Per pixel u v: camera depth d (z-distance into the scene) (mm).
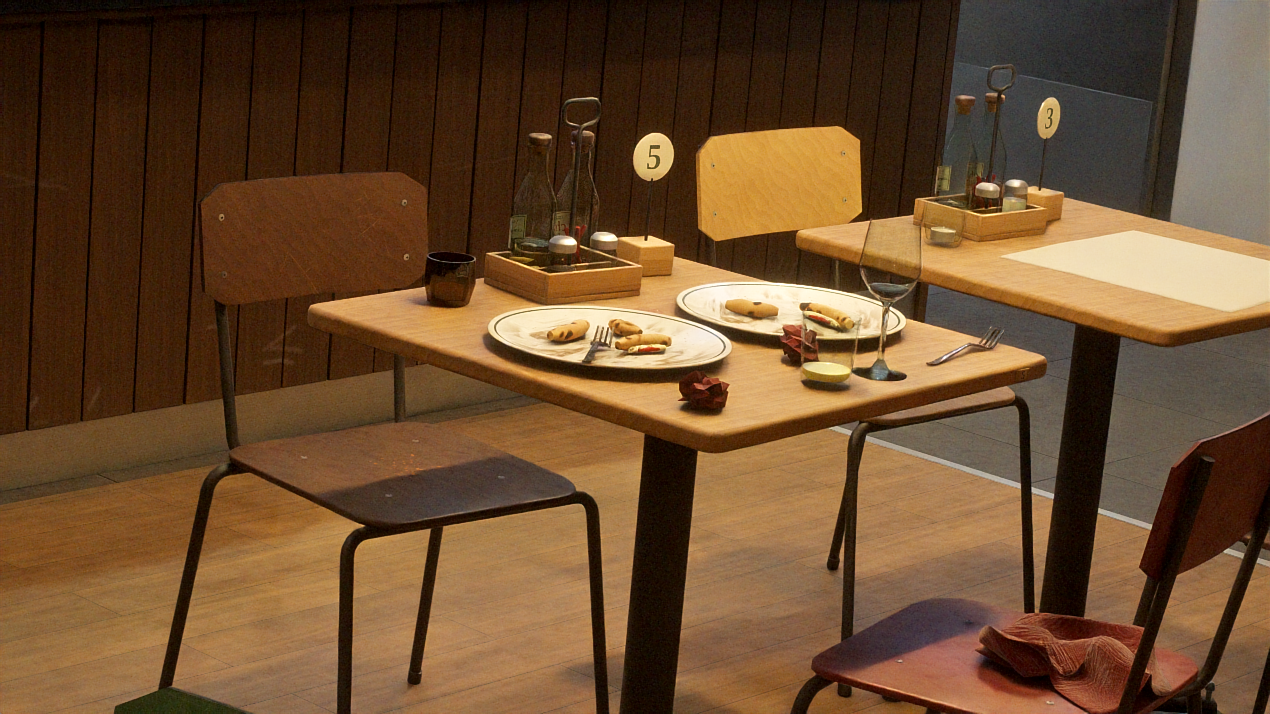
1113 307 4234
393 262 4423
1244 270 4575
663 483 3880
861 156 7065
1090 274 4442
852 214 5198
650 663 3940
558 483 4220
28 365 5396
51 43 5259
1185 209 8009
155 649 4694
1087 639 3598
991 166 4678
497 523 5494
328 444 4302
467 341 3711
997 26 8302
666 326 3830
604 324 3834
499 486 4175
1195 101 7946
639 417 3462
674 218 6617
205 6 5452
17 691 4467
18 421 5401
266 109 5665
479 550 5328
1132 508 5956
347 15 5763
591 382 3567
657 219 6574
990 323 7473
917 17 7103
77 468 5539
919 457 6188
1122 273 4471
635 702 3958
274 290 4292
